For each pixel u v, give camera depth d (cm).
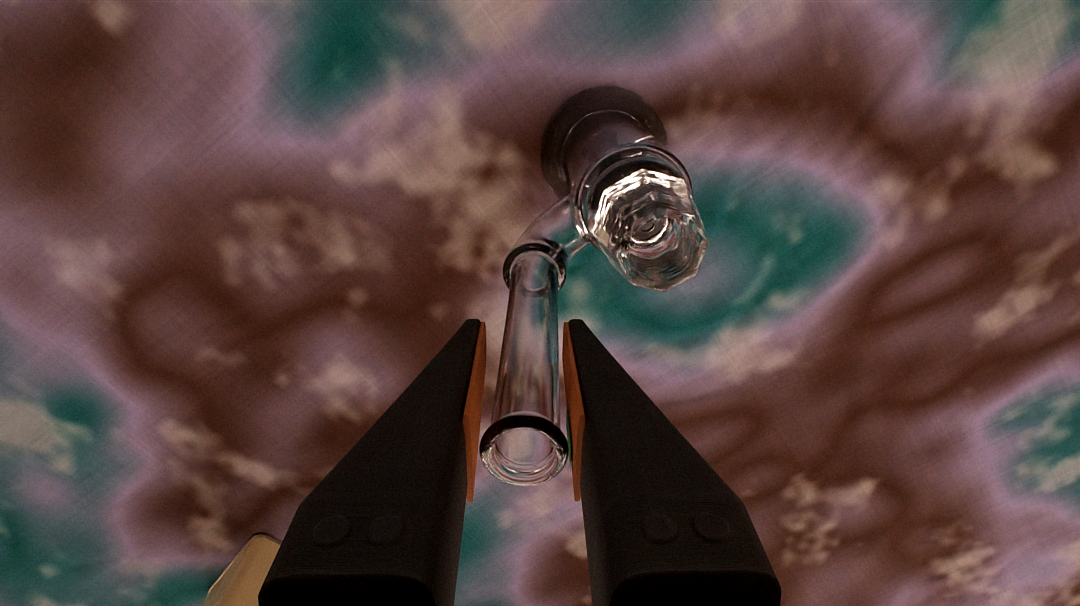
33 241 29.0
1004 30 26.0
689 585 6.8
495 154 27.7
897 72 26.6
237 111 26.6
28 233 28.8
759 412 35.0
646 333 32.3
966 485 38.1
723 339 32.6
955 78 26.8
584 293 31.1
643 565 6.8
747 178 28.6
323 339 31.9
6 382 32.5
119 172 27.6
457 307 31.3
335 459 35.6
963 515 39.3
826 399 34.7
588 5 25.1
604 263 30.4
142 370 32.4
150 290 30.3
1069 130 28.0
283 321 31.3
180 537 38.1
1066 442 36.7
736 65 26.3
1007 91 27.1
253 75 25.9
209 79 25.9
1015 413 35.6
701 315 31.9
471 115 26.9
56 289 30.2
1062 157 28.6
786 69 26.4
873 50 26.2
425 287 30.7
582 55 25.9
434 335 32.0
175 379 32.8
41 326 31.1
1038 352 33.6
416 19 25.1
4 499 36.3
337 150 27.5
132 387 32.9
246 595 34.5
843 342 33.0
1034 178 29.0
